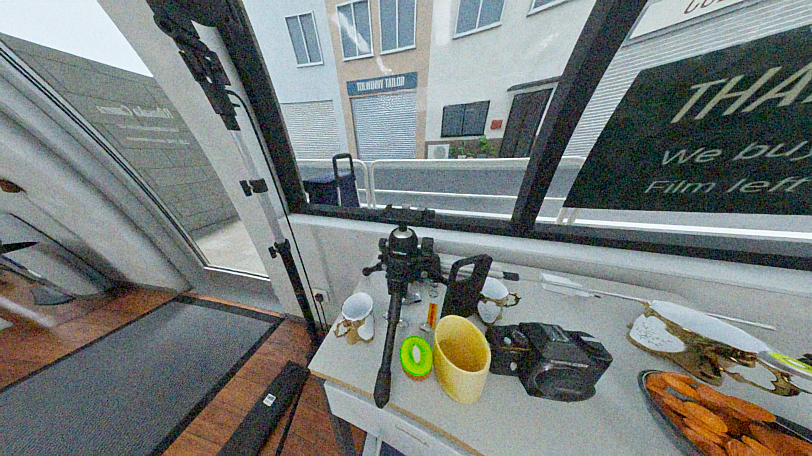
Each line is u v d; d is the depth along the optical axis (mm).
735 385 321
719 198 471
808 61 392
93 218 1177
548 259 507
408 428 274
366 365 309
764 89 406
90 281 1381
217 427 805
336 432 416
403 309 400
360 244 698
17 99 993
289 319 1159
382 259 368
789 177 444
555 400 277
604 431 262
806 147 427
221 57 590
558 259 500
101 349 1149
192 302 1349
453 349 313
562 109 428
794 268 469
